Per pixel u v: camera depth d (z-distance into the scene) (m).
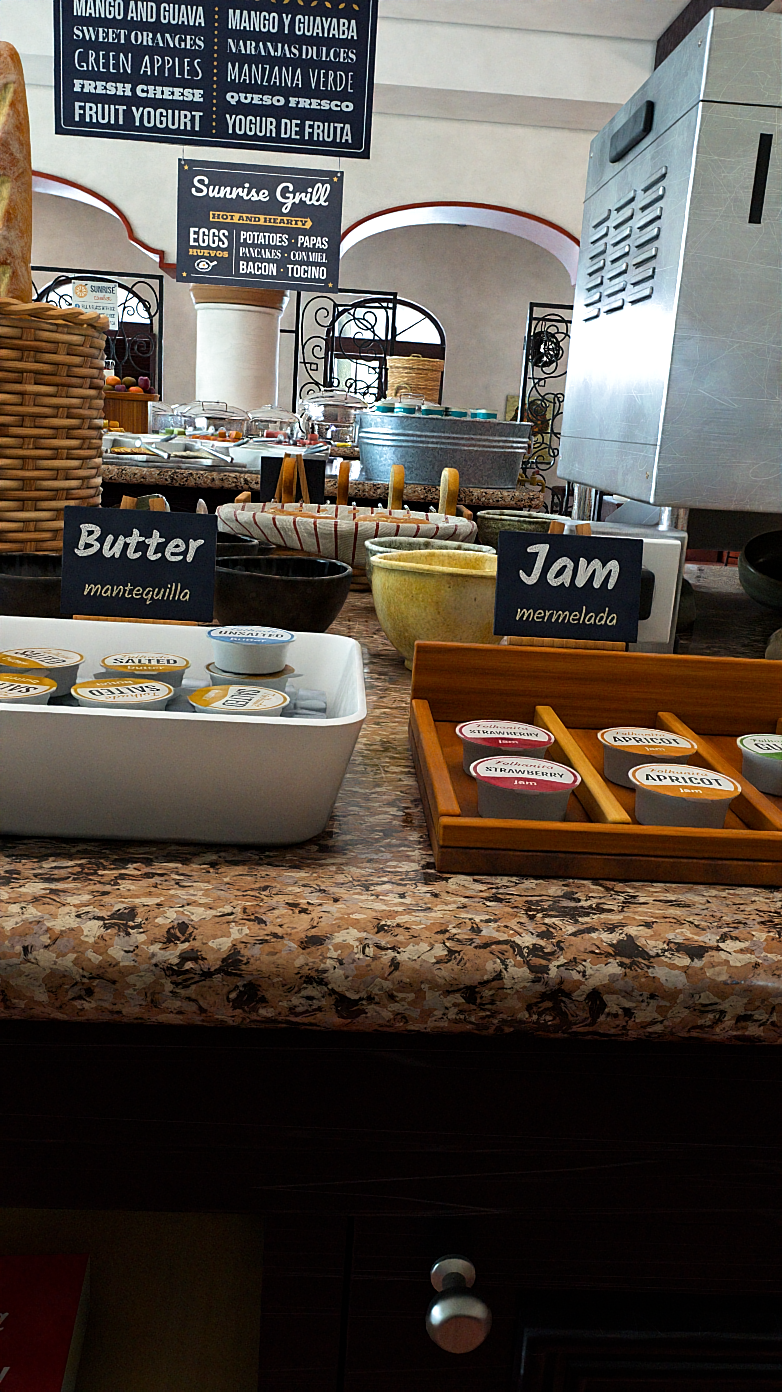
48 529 0.924
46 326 0.878
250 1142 0.481
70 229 12.058
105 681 0.521
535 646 0.703
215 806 0.467
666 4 7.635
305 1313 0.535
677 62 0.905
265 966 0.411
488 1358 0.546
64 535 0.680
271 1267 0.528
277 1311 0.534
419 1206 0.508
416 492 3.248
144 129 3.804
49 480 0.915
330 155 3.850
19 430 0.884
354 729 0.463
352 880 0.456
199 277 6.798
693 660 0.657
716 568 1.645
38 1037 0.463
